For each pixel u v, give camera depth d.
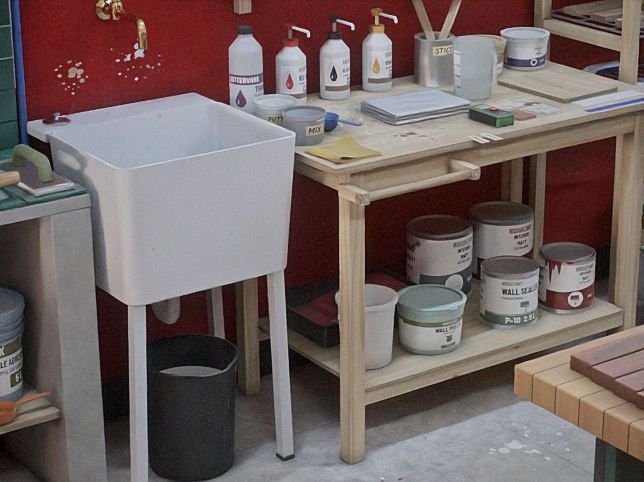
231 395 4.081
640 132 4.435
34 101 4.047
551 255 4.569
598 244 5.326
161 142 4.133
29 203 3.678
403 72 4.676
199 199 3.795
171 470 4.090
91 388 3.901
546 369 2.055
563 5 4.952
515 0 4.839
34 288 3.880
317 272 4.700
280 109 4.094
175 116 4.139
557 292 4.554
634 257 4.559
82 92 4.116
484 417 4.422
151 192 3.714
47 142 3.965
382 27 4.458
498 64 4.615
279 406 4.146
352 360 4.077
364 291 4.037
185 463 4.072
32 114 4.054
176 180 3.742
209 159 3.774
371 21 4.562
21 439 4.152
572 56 5.031
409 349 4.335
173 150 4.157
